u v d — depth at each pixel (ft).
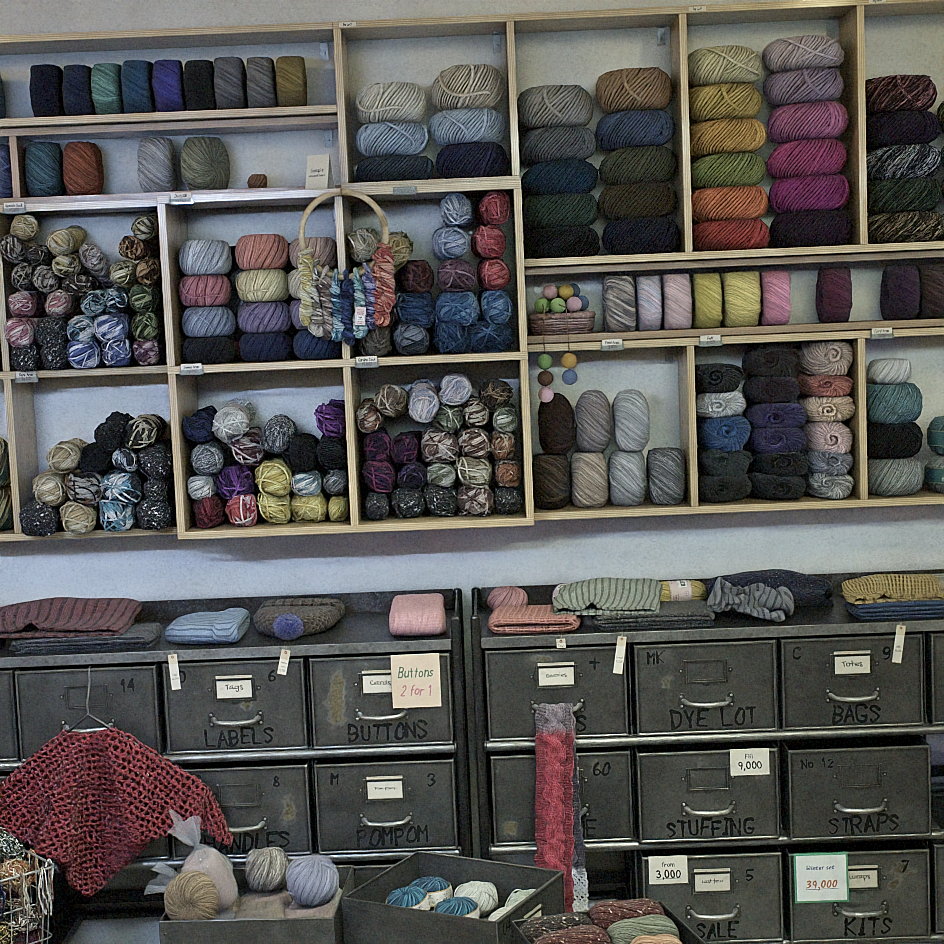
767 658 13.074
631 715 13.220
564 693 13.125
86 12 13.886
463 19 13.229
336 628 13.719
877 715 13.123
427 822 13.201
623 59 13.896
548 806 13.051
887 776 13.025
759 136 13.416
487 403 13.413
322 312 13.064
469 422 13.474
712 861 13.205
